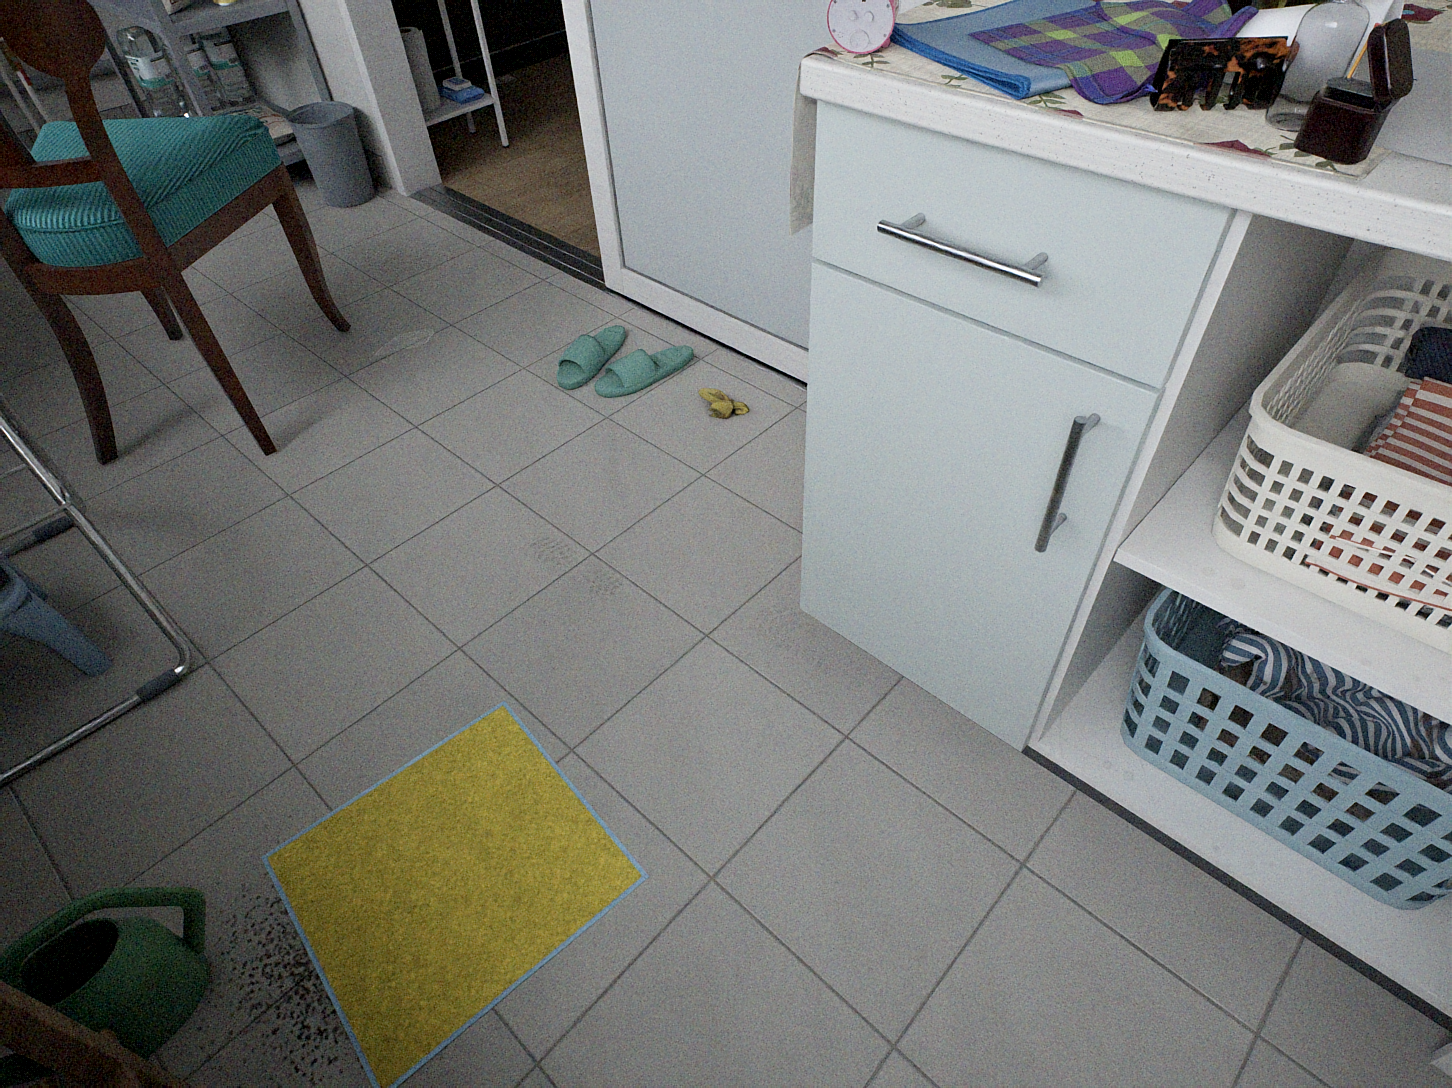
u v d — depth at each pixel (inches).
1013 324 32.70
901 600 46.82
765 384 78.72
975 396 35.78
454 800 50.71
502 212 105.49
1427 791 34.29
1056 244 29.85
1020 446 35.59
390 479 71.38
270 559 65.39
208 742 54.33
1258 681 43.21
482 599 61.72
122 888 39.19
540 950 44.60
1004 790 49.88
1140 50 28.81
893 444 40.65
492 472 71.51
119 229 62.95
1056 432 34.01
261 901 47.15
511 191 109.78
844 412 41.77
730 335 81.74
